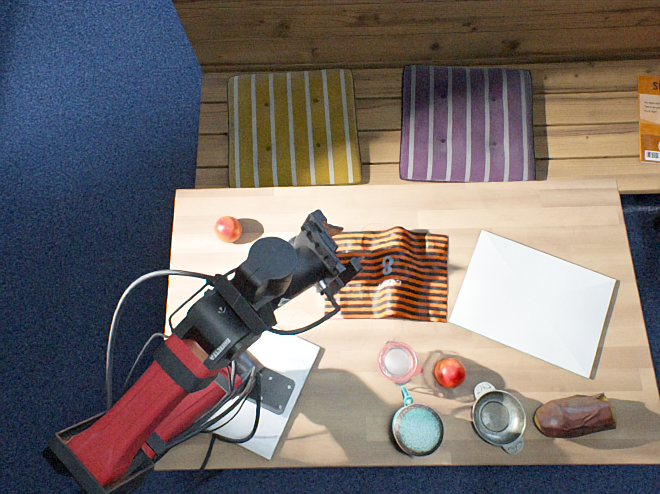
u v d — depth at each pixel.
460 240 1.048
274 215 1.072
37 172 1.928
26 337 1.750
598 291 1.006
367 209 1.072
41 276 1.811
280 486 1.600
